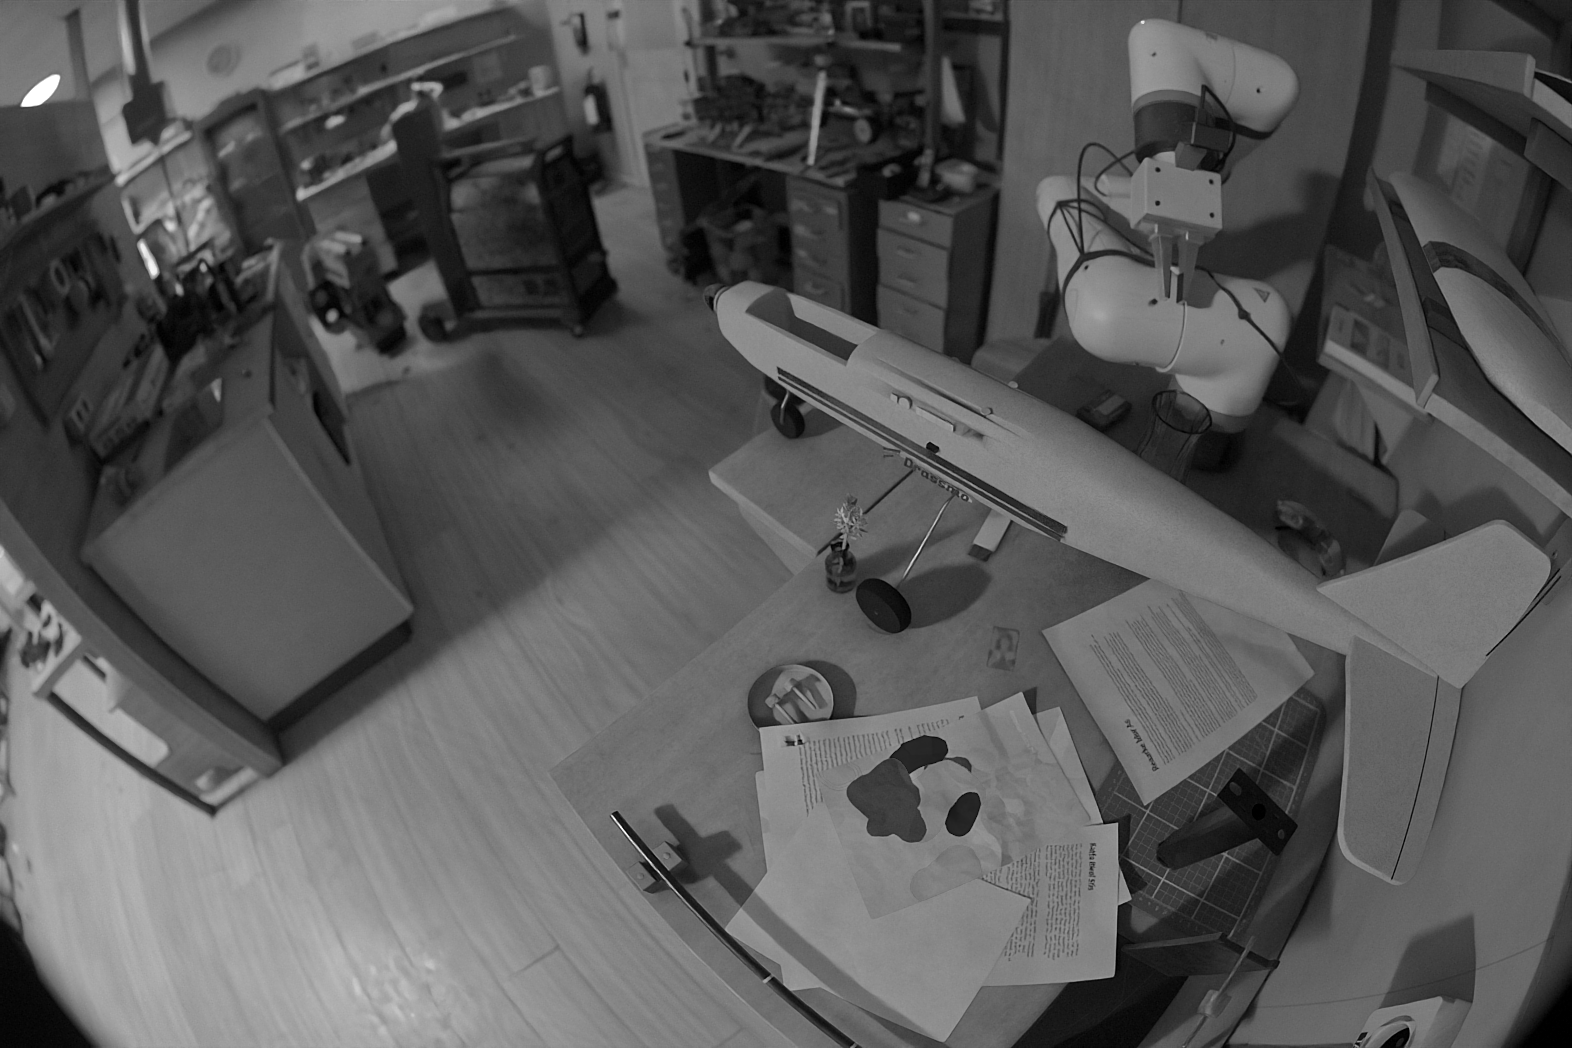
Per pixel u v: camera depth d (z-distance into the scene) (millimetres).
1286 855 328
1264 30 927
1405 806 195
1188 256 551
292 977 572
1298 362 1572
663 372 2326
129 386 882
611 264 3140
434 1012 646
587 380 2325
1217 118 562
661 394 2221
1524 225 303
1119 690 505
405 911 833
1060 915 349
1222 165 597
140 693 716
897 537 681
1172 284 616
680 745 505
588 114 3806
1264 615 370
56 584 454
